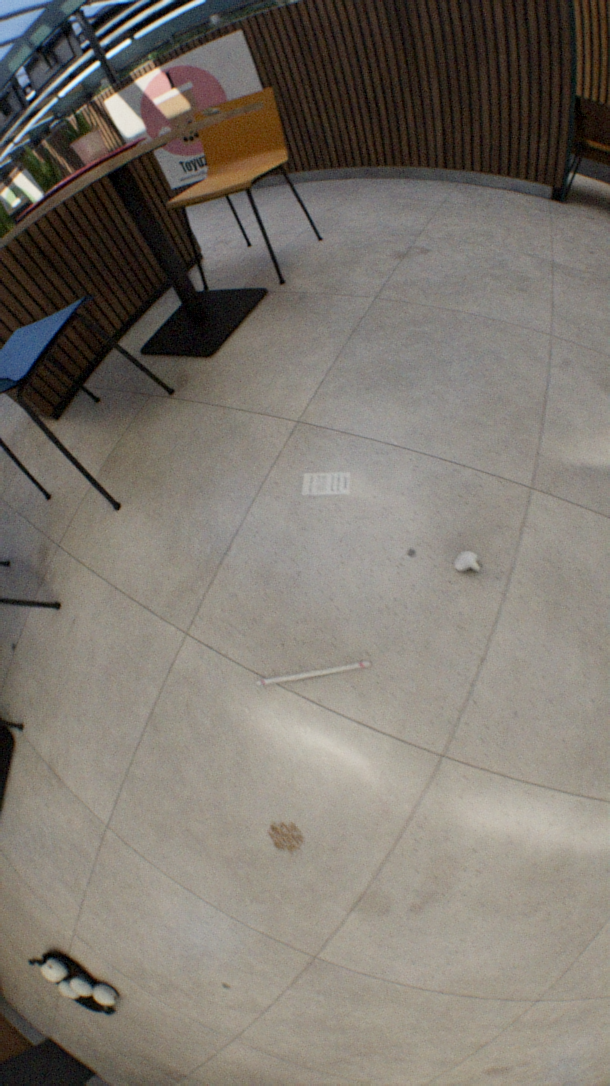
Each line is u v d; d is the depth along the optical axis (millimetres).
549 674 590
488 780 542
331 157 1597
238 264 1382
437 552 726
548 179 1182
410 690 639
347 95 1087
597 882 377
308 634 718
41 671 811
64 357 1121
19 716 772
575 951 297
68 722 740
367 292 1093
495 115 931
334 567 759
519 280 1006
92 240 950
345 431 879
